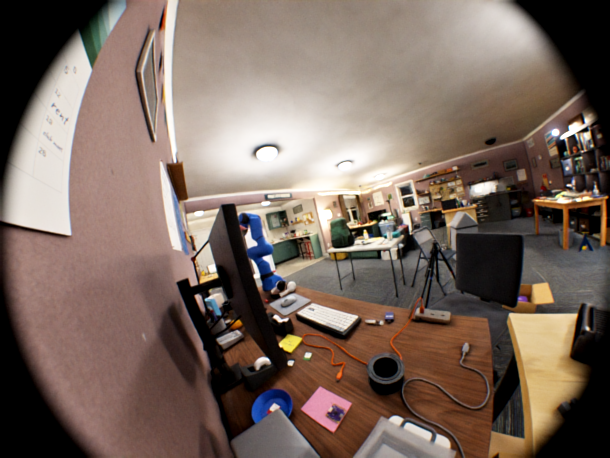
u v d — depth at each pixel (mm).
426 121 1753
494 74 633
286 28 498
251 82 852
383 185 6272
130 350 105
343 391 288
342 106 1373
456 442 94
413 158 3585
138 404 68
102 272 104
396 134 2159
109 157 135
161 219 500
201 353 424
